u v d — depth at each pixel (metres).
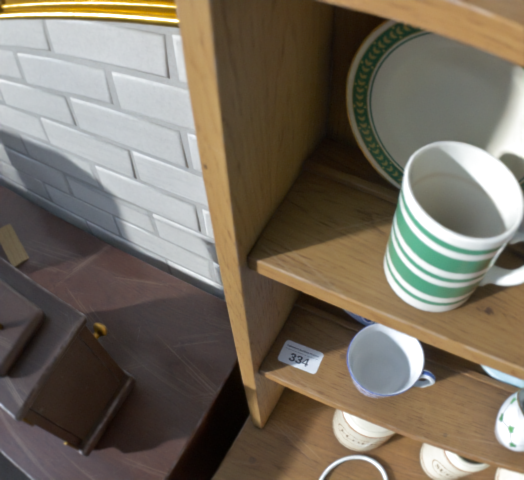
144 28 0.475
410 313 0.323
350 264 0.348
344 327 0.587
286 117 0.321
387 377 0.537
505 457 0.468
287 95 0.307
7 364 0.484
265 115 0.286
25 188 1.050
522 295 0.327
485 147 0.332
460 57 0.291
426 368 0.549
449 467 0.637
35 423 0.522
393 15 0.159
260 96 0.268
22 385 0.486
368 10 0.162
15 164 0.959
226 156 0.259
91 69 0.571
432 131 0.347
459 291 0.294
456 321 0.317
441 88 0.319
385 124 0.353
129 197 0.792
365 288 0.336
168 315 0.849
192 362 0.795
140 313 0.851
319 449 0.781
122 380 0.723
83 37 0.525
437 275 0.282
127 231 0.908
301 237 0.363
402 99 0.339
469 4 0.140
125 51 0.514
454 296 0.300
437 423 0.506
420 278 0.294
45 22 0.537
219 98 0.226
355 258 0.351
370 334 0.524
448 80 0.312
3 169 1.035
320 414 0.821
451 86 0.314
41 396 0.519
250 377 0.563
